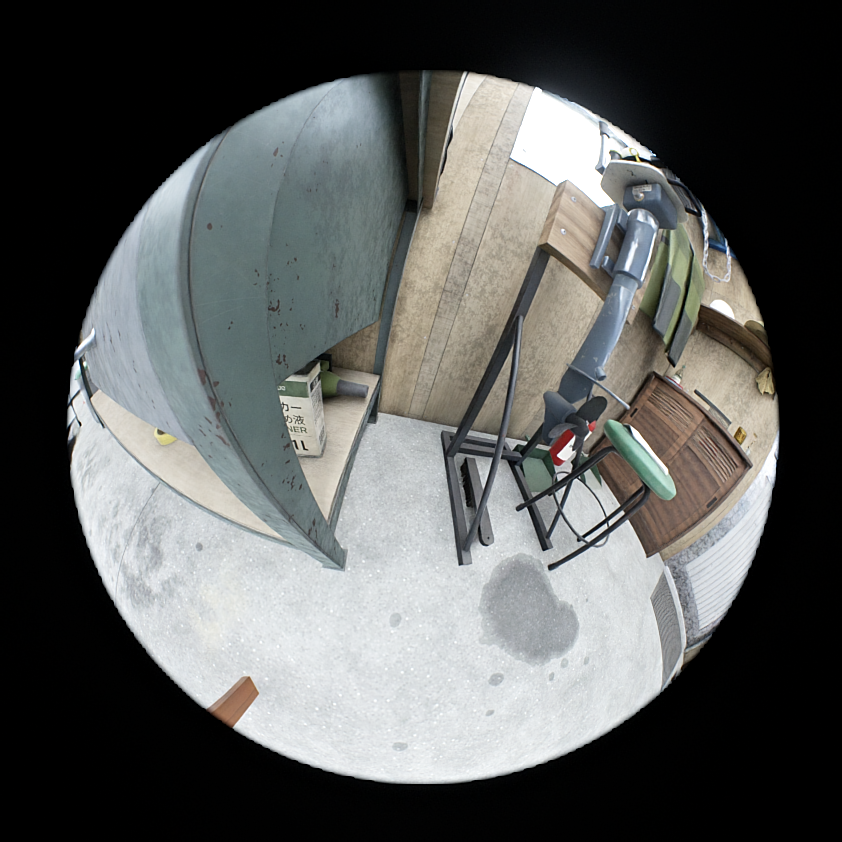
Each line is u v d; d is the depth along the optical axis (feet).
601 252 0.559
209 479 0.588
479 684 0.469
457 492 1.793
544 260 0.828
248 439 0.189
